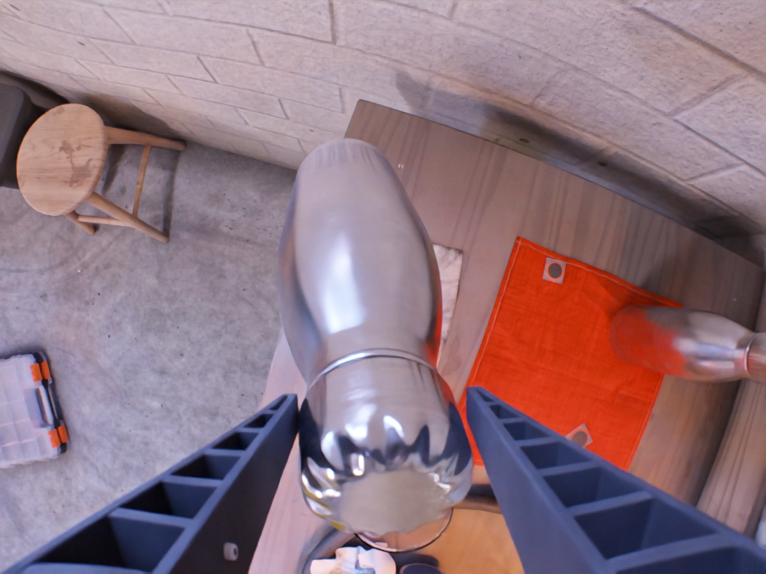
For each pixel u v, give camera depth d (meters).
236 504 0.063
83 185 0.907
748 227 0.573
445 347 0.498
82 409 1.337
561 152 0.626
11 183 0.997
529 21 0.353
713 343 0.317
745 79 0.295
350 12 0.428
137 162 1.351
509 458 0.074
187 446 1.360
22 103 0.930
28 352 1.324
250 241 1.373
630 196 0.684
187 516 0.062
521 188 0.503
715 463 0.513
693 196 0.570
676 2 0.253
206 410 1.364
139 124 1.264
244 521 0.065
